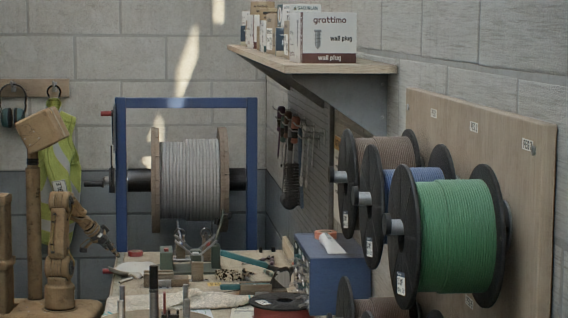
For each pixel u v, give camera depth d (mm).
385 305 2370
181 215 5502
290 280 4211
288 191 4434
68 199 4128
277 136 5482
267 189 5982
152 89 5939
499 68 1923
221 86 5973
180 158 5428
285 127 4528
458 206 1725
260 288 4172
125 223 5550
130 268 4597
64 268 4108
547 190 1642
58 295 4113
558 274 1643
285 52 3133
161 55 5923
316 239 3307
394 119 2773
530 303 1686
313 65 2691
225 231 5574
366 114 2834
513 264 1765
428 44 2415
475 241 1714
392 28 2785
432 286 1751
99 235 4392
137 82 5928
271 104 5749
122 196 5533
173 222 6033
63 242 4110
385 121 2841
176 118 5970
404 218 1759
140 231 6021
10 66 5851
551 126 1631
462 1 2146
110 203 5987
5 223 4103
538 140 1645
